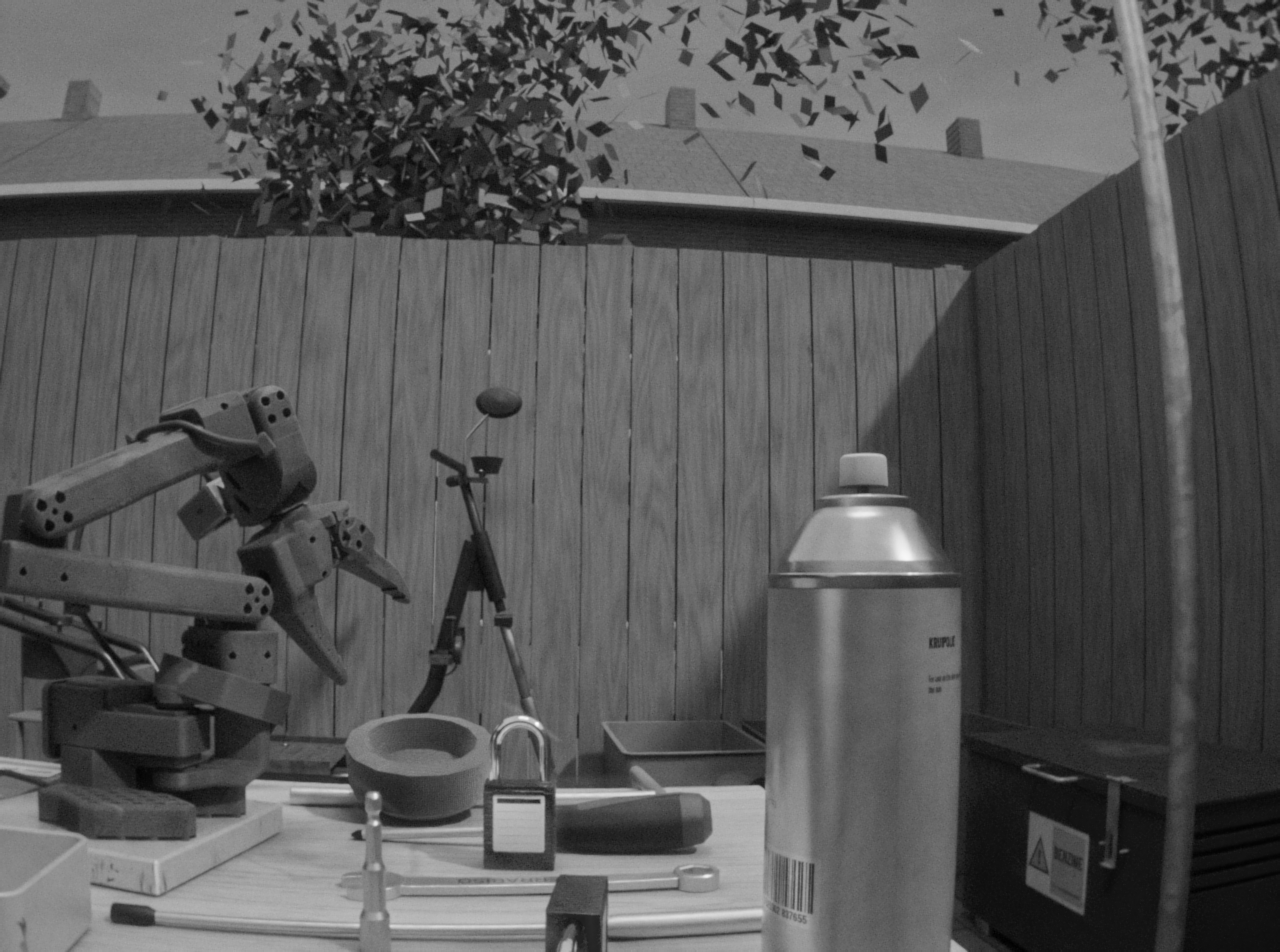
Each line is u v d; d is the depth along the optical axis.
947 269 3.169
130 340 2.832
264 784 0.655
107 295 2.838
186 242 2.888
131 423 2.803
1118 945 1.432
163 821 0.430
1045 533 2.674
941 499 3.082
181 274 2.874
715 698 2.908
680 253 3.064
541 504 2.920
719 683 2.915
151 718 0.458
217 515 0.570
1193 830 1.220
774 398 3.044
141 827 0.425
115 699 0.463
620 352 3.004
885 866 0.289
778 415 3.039
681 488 2.974
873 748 0.294
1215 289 1.933
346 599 2.820
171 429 0.498
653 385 3.003
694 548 2.956
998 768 1.935
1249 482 1.820
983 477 3.083
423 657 2.825
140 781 0.487
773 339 3.067
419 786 0.557
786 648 0.316
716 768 2.323
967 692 3.001
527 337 2.975
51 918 0.299
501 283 2.987
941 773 0.299
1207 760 1.599
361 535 0.557
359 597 2.825
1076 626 2.483
